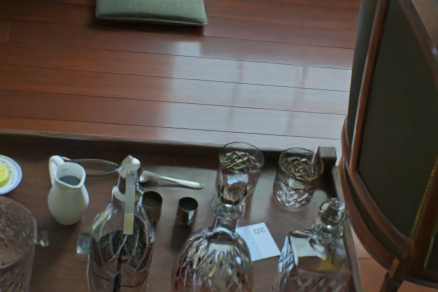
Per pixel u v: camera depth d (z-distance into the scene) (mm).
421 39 1641
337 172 1645
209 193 1599
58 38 2954
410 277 2079
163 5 3054
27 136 1596
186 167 1637
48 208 1517
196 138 2712
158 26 3083
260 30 3157
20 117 2664
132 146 1629
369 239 2115
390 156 1889
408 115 1773
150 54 2968
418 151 1792
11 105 2692
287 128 2808
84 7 3096
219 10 3206
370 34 1878
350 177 2113
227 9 3218
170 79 2892
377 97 1882
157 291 1429
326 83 3001
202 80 2913
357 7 3355
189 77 2914
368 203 2042
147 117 2746
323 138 2802
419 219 1920
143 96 2813
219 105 2838
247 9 3237
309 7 3307
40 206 1518
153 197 1532
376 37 1809
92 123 2690
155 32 3057
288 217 1587
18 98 2719
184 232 1525
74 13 3063
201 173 1632
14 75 2791
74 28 3005
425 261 2021
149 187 1587
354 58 2046
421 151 1785
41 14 3031
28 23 2986
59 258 1446
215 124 2771
